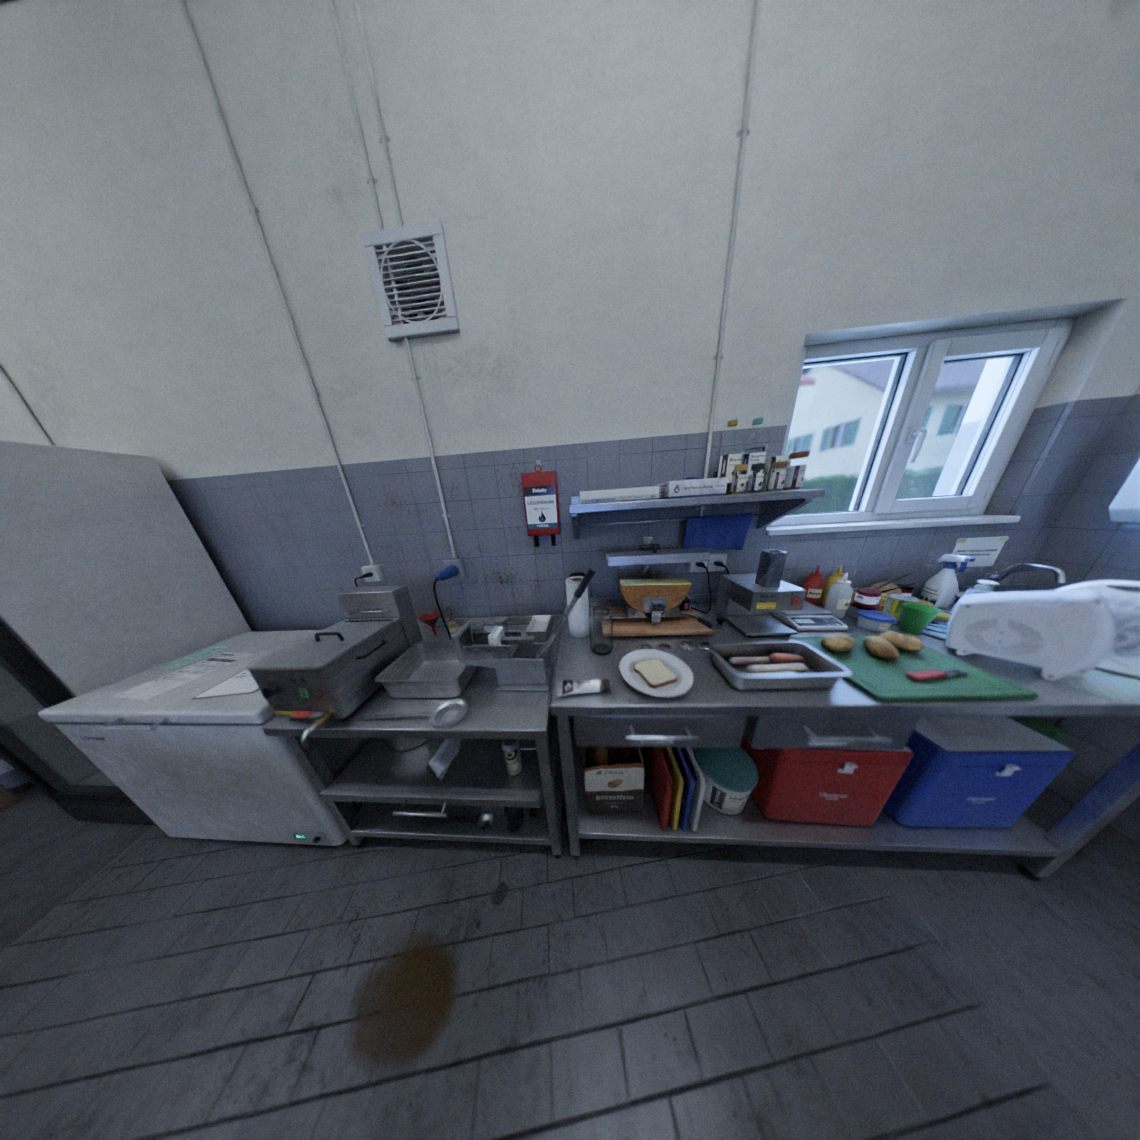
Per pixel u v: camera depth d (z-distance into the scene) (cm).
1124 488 88.1
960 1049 61.9
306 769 90.7
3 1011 75.6
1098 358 88.9
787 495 85.3
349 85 77.4
